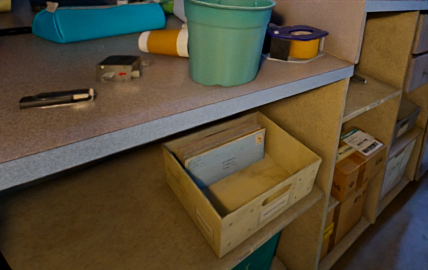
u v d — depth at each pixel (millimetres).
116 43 622
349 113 857
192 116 441
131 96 441
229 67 510
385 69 1139
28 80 439
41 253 587
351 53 769
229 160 846
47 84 437
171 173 758
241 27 496
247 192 804
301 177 780
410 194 1555
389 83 1132
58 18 574
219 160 822
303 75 635
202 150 799
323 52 804
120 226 666
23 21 653
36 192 712
